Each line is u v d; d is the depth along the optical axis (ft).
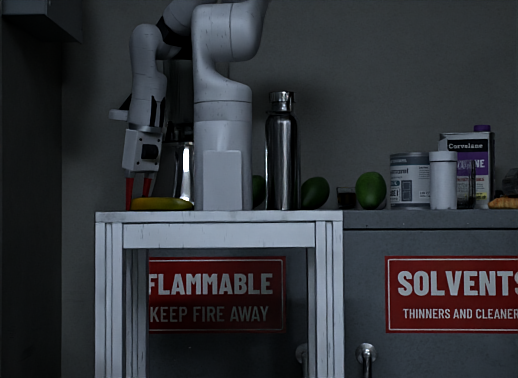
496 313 6.988
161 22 7.293
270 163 7.316
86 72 8.680
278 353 7.045
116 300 5.111
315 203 7.932
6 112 7.114
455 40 8.555
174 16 7.171
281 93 7.321
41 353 7.994
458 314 6.999
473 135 7.899
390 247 7.031
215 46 5.602
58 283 8.532
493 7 8.549
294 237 5.121
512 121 8.518
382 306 7.023
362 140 8.566
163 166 7.981
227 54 5.632
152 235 5.125
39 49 7.998
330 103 8.586
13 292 7.251
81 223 8.648
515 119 8.517
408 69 8.566
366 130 8.567
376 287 7.028
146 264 6.138
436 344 7.001
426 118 8.548
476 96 8.536
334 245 5.113
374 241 7.037
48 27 7.409
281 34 8.619
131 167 7.409
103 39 8.682
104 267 5.116
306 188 7.943
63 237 8.651
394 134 8.556
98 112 8.667
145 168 7.470
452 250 7.013
